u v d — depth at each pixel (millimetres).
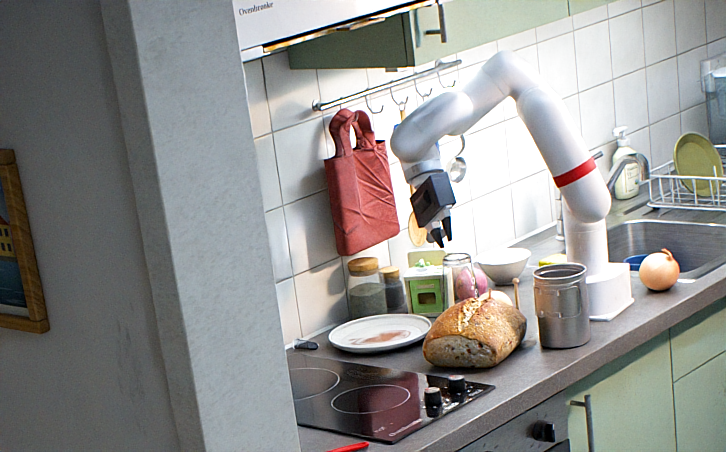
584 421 3079
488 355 2969
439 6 2925
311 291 3330
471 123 3071
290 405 2030
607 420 3135
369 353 3173
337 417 2859
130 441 2078
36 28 1916
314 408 2921
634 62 4030
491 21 3098
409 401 2878
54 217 2025
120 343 2019
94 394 2099
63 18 1874
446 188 3046
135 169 1845
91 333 2056
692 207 3790
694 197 3927
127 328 1997
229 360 1943
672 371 3278
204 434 1933
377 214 3342
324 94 3270
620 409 3161
